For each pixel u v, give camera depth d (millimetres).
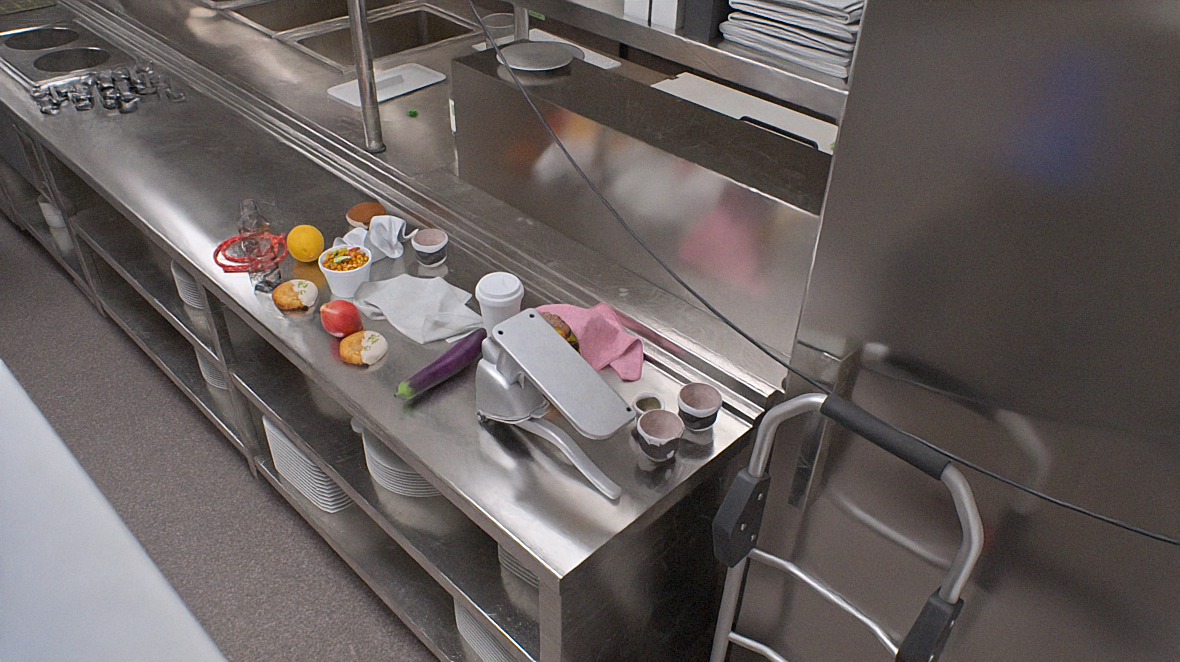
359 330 1696
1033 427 1060
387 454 1801
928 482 1209
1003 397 1072
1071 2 844
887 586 1350
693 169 1575
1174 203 852
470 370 1624
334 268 1764
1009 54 903
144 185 2158
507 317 1641
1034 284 985
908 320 1123
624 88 1846
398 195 2112
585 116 1726
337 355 1650
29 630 262
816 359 1261
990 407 1091
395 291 1790
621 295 1741
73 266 3007
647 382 1608
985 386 1083
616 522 1343
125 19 2978
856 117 1056
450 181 2107
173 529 2405
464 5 3190
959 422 1132
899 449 1104
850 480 1312
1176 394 925
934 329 1101
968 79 943
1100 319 949
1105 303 938
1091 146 884
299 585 2270
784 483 1420
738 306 1637
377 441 1830
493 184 2036
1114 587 1072
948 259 1048
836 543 1391
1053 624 1159
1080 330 970
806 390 1300
